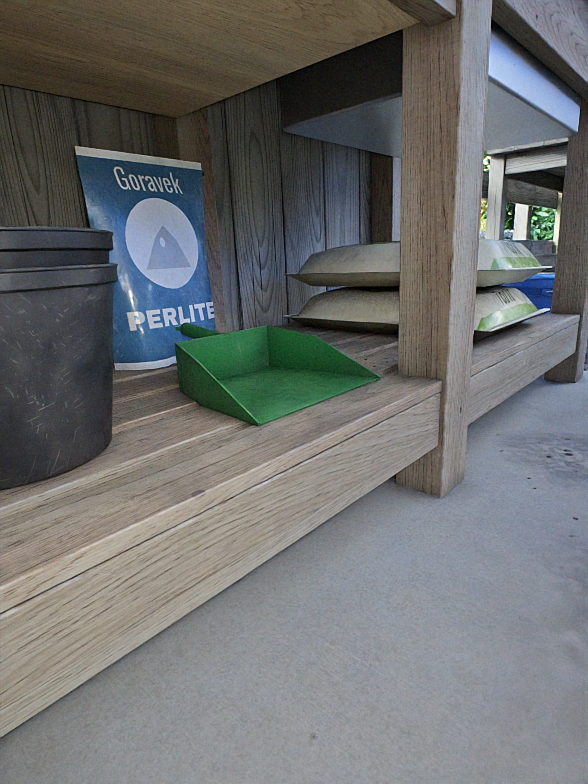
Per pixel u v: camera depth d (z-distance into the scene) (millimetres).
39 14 542
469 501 750
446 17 576
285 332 808
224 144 1180
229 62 708
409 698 422
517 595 542
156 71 728
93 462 472
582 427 1030
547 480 805
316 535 679
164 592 388
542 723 393
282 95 969
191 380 658
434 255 673
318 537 674
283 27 606
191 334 801
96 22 569
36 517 372
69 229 390
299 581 584
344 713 411
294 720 407
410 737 388
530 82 860
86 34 597
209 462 460
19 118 847
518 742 379
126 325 849
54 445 431
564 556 606
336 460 540
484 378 843
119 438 534
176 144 995
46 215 907
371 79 830
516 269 943
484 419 1106
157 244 861
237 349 781
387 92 816
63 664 331
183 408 646
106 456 485
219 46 653
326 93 897
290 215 1390
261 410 601
